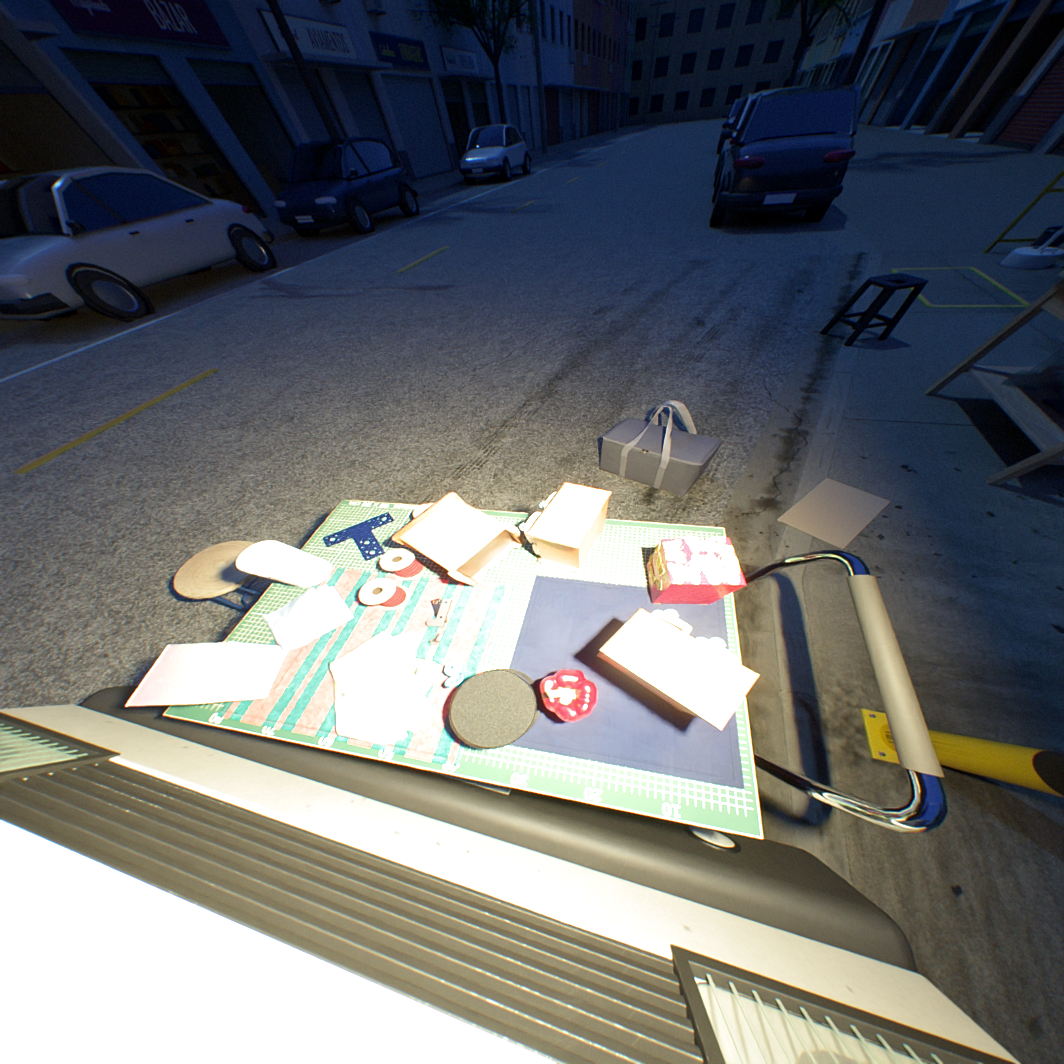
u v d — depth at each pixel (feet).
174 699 1.366
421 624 1.830
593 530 1.749
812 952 1.364
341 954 0.975
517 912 1.284
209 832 1.385
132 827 1.302
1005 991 2.374
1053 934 2.515
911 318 9.188
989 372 6.111
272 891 1.154
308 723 1.556
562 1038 0.885
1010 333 5.631
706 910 1.491
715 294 11.385
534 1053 0.832
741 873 1.641
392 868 1.386
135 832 1.283
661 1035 0.932
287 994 0.875
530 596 1.903
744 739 1.409
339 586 2.026
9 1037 0.795
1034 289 9.814
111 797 1.486
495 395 8.149
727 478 5.796
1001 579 4.297
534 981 1.040
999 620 3.978
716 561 1.468
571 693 1.340
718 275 12.610
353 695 1.561
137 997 0.856
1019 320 5.440
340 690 1.602
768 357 8.380
